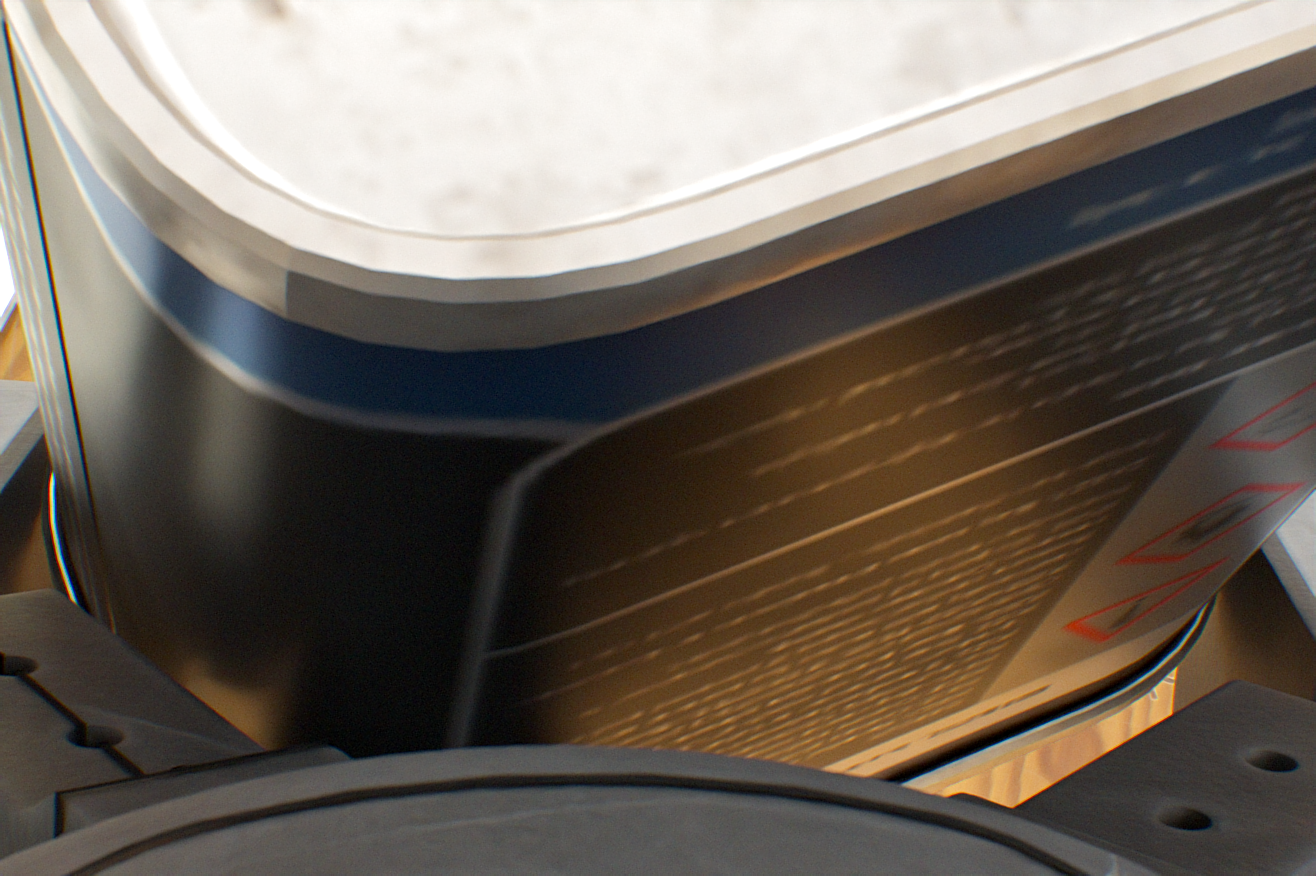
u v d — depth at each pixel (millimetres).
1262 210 102
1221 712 138
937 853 73
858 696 153
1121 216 96
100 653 133
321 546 102
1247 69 84
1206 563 161
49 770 121
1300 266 112
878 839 73
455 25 85
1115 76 83
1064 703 184
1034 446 120
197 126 83
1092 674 179
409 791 74
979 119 82
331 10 84
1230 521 153
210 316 88
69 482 154
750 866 70
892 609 137
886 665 148
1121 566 151
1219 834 124
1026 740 185
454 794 74
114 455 120
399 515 98
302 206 78
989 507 126
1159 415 124
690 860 70
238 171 78
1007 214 91
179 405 98
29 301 134
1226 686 141
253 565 107
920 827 74
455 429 90
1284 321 118
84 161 91
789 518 113
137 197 80
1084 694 185
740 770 76
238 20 84
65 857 75
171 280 88
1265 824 125
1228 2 89
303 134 83
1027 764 317
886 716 162
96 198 92
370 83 84
